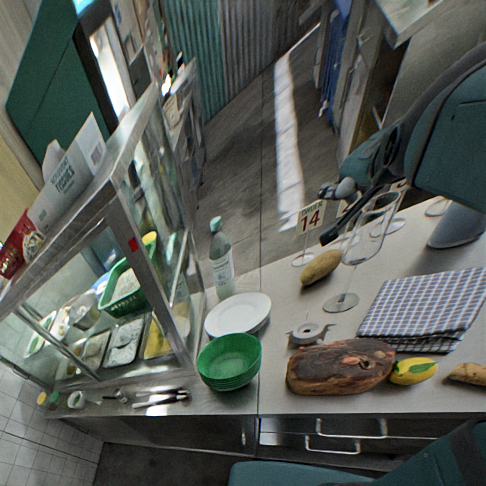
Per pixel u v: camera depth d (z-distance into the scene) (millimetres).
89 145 379
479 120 113
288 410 515
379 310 426
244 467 465
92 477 1922
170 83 2993
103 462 1949
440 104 139
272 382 564
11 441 1280
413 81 802
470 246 411
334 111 1542
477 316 372
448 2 656
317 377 439
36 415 1420
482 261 393
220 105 3325
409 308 396
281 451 1003
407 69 784
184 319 810
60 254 438
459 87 130
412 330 386
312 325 519
